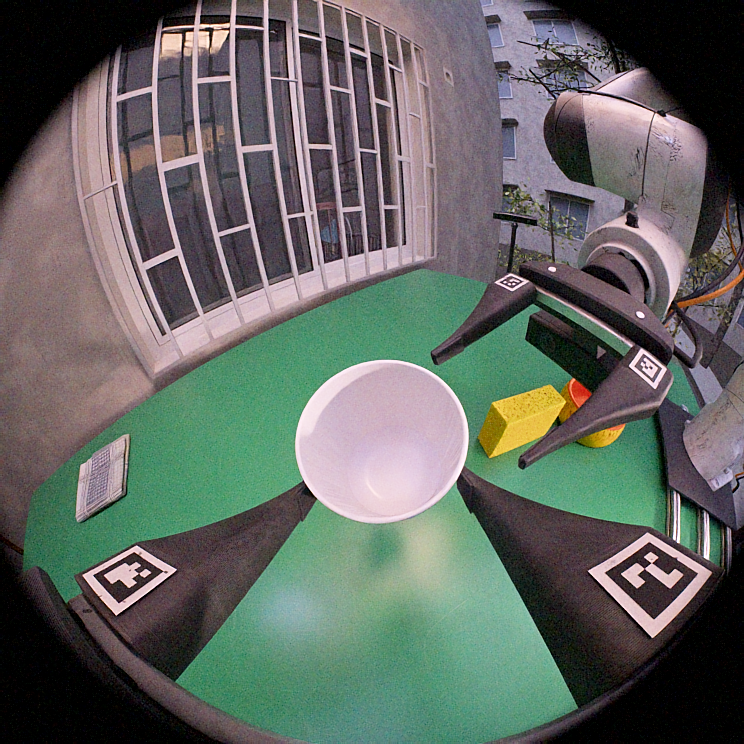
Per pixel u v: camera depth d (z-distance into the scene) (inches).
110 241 13.07
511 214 24.42
